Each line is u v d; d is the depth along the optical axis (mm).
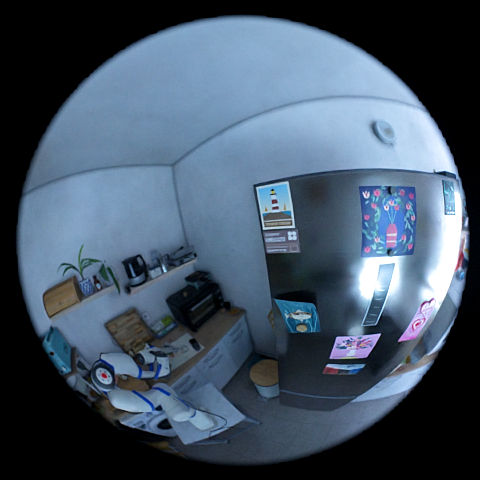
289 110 657
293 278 312
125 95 221
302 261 290
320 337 310
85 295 522
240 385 1101
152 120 532
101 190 754
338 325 272
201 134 935
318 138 650
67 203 460
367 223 194
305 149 724
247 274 1267
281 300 327
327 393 353
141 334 950
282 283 331
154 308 1175
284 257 310
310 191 241
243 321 1427
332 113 519
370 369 211
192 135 909
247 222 1115
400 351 137
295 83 397
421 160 232
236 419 321
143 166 1098
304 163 762
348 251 229
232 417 337
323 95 456
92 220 708
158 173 1264
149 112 446
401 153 340
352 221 212
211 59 210
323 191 227
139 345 825
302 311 317
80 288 501
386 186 150
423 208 101
